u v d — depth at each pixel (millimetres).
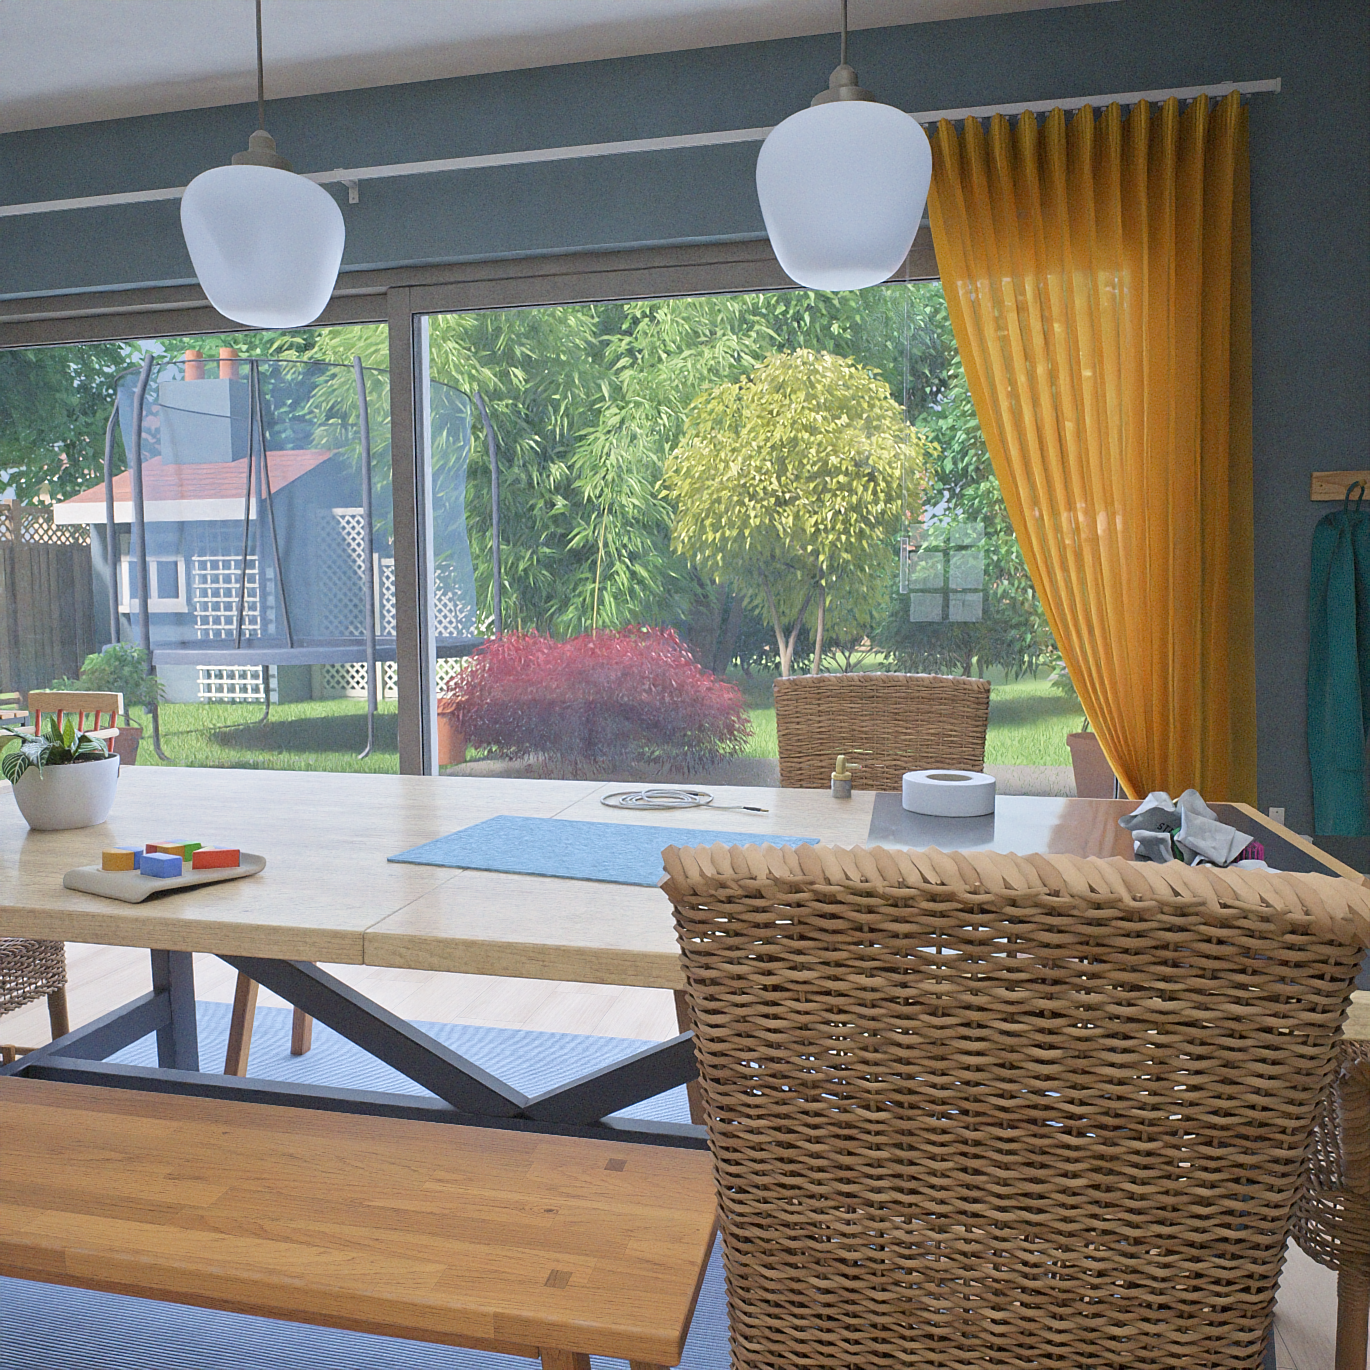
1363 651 2607
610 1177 1187
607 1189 1162
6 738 1778
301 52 2865
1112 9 2633
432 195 3052
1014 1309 777
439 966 1146
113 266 3293
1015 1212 757
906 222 1575
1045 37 2671
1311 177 2570
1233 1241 737
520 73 2967
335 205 1839
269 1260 1037
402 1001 2912
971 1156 751
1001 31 2692
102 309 3400
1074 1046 706
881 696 2325
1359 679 2555
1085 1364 778
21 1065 1850
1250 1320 754
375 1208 1126
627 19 2713
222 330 3386
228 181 1720
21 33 2751
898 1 2634
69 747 1728
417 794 1987
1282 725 2686
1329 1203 1913
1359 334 2576
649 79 2892
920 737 2300
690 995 816
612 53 2883
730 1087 805
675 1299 978
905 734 2308
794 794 1972
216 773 2237
